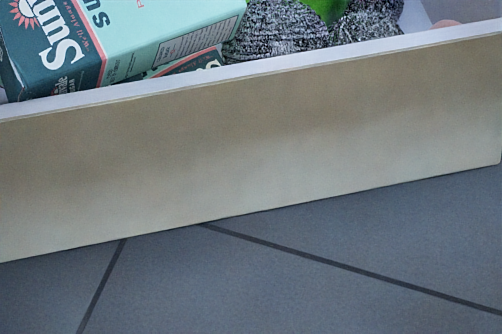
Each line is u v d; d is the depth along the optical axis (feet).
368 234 2.904
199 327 2.710
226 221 2.930
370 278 2.810
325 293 2.778
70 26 2.654
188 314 2.735
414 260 2.848
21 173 2.719
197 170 2.838
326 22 3.079
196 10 2.755
